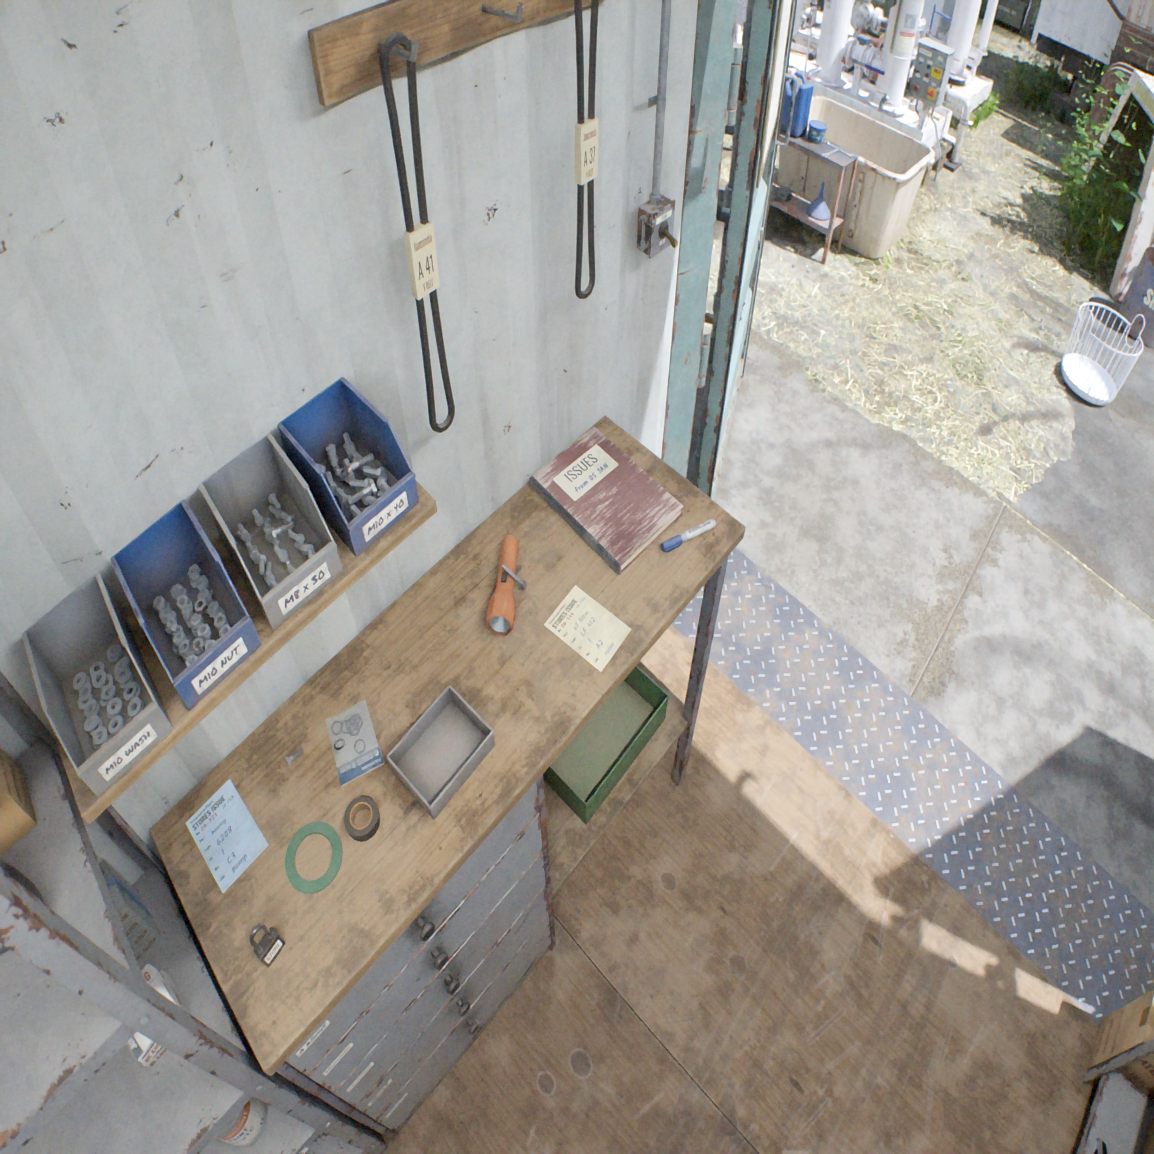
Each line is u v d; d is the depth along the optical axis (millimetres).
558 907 2019
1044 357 3626
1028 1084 1690
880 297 3868
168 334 856
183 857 1107
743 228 1778
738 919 1997
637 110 1380
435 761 1222
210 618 928
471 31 944
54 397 736
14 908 514
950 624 2588
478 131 1088
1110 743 2285
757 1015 1845
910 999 1847
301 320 1015
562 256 1414
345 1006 1075
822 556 2771
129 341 816
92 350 767
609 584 1444
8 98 583
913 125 4822
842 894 2029
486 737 1207
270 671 1277
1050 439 3217
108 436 818
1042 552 2799
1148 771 2214
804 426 3204
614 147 1331
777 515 2891
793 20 2329
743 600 2644
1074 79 6543
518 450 1537
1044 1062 1717
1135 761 2239
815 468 3050
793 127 3798
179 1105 950
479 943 1431
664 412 1985
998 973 1869
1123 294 4013
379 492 1042
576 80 1206
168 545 925
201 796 1171
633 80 1329
